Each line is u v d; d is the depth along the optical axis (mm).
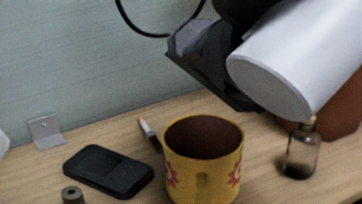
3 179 656
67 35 655
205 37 457
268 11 360
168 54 511
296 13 308
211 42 417
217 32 410
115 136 729
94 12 655
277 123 743
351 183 632
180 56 491
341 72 303
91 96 731
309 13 304
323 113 661
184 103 792
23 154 699
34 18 618
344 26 300
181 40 492
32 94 680
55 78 684
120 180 632
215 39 409
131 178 635
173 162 562
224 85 422
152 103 795
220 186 574
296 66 290
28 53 642
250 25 372
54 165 679
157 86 780
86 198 626
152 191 635
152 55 742
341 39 299
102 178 635
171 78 784
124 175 639
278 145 702
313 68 292
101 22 669
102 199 624
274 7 355
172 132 600
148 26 709
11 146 711
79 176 643
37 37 635
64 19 639
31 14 612
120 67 726
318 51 294
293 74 289
